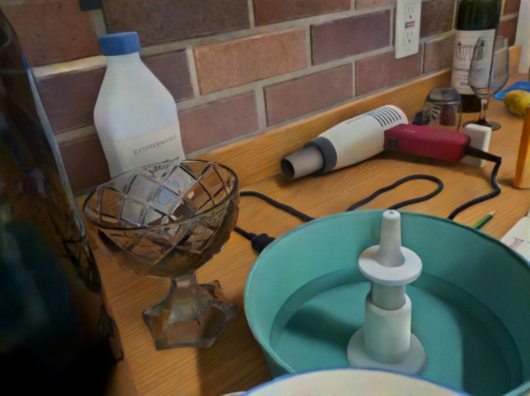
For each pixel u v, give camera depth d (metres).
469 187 0.586
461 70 0.841
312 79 0.701
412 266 0.283
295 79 0.679
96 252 0.531
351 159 0.656
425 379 0.093
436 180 0.604
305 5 0.648
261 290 0.333
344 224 0.390
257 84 0.640
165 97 0.434
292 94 0.683
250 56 0.612
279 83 0.662
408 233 0.383
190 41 0.554
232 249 0.507
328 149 0.626
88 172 0.518
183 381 0.343
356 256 0.401
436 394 0.092
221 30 0.572
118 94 0.402
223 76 0.594
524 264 0.306
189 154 0.602
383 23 0.769
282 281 0.366
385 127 0.684
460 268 0.360
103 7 0.468
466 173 0.625
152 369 0.357
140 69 0.413
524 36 1.087
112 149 0.418
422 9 0.826
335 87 0.740
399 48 0.807
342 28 0.709
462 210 0.529
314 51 0.686
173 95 0.557
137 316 0.418
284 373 0.253
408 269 0.281
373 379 0.097
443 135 0.637
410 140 0.657
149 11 0.507
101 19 0.480
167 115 0.436
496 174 0.583
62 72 0.468
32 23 0.437
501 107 0.880
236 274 0.463
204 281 0.457
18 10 0.426
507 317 0.319
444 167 0.651
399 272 0.279
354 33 0.731
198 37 0.559
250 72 0.620
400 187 0.606
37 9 0.436
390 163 0.684
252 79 0.626
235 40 0.591
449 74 0.922
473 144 0.630
